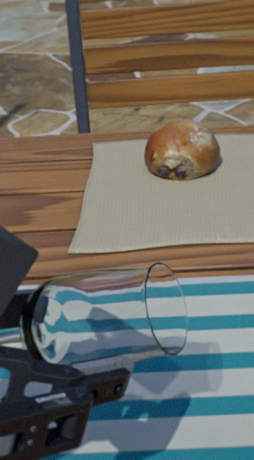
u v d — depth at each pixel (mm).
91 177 841
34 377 284
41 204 794
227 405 510
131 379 539
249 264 670
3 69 3487
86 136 957
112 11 1318
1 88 3239
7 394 286
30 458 260
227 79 1387
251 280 644
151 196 793
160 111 2891
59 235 733
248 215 745
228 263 672
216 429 491
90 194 803
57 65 3499
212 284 641
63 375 288
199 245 703
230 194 789
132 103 1401
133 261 684
